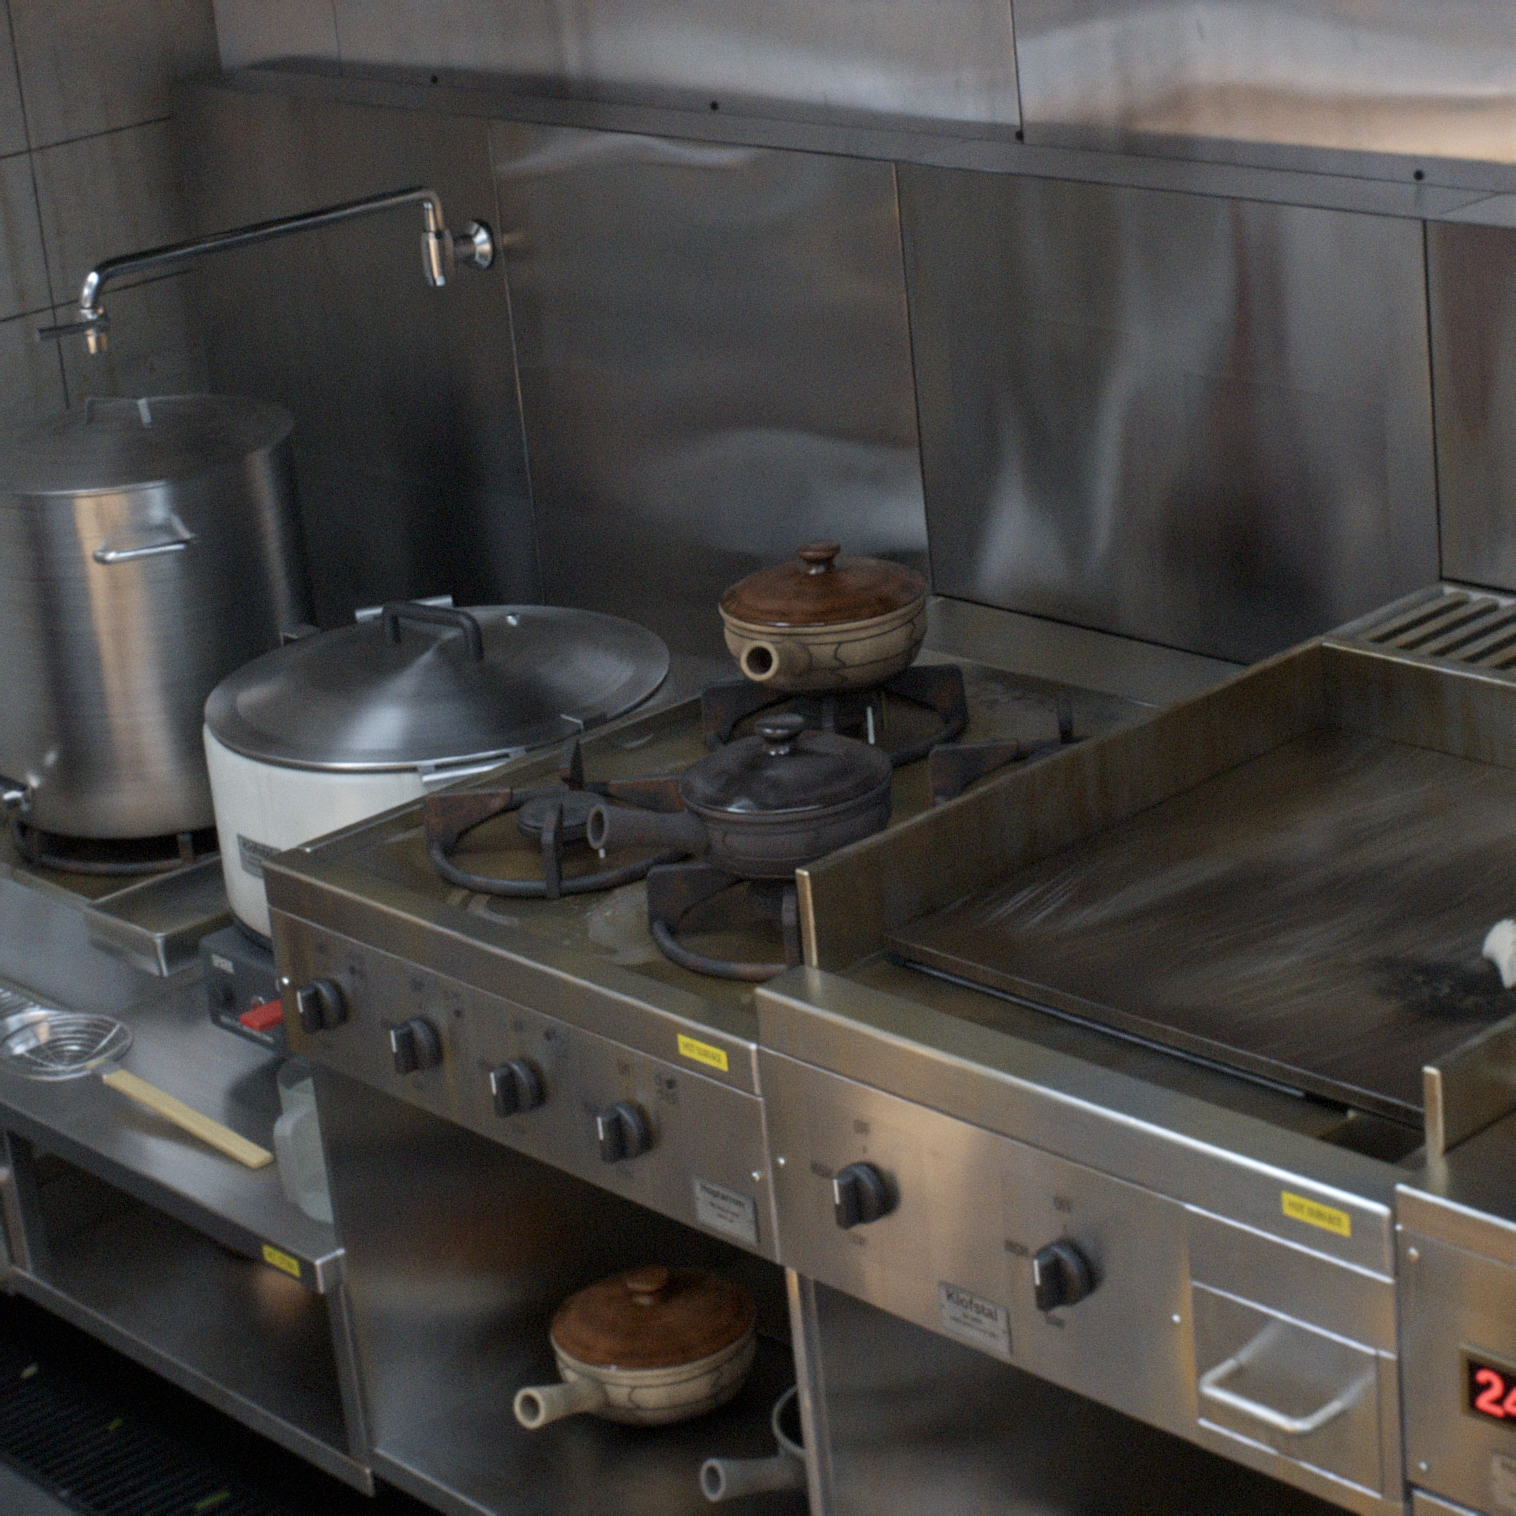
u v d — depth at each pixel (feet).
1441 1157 7.477
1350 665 10.032
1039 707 11.185
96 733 13.622
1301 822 9.484
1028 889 9.245
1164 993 8.554
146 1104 11.892
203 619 13.569
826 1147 8.787
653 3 13.071
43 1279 12.491
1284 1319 7.731
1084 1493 9.935
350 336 14.380
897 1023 8.549
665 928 9.709
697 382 12.838
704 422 12.868
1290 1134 7.790
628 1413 10.861
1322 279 10.561
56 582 13.476
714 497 12.936
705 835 9.506
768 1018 8.823
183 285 15.305
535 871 10.307
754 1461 10.274
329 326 14.472
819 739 9.679
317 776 11.631
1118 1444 10.005
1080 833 9.522
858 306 12.102
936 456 12.004
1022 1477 9.745
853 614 10.753
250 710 12.104
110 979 13.613
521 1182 11.252
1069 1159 8.134
